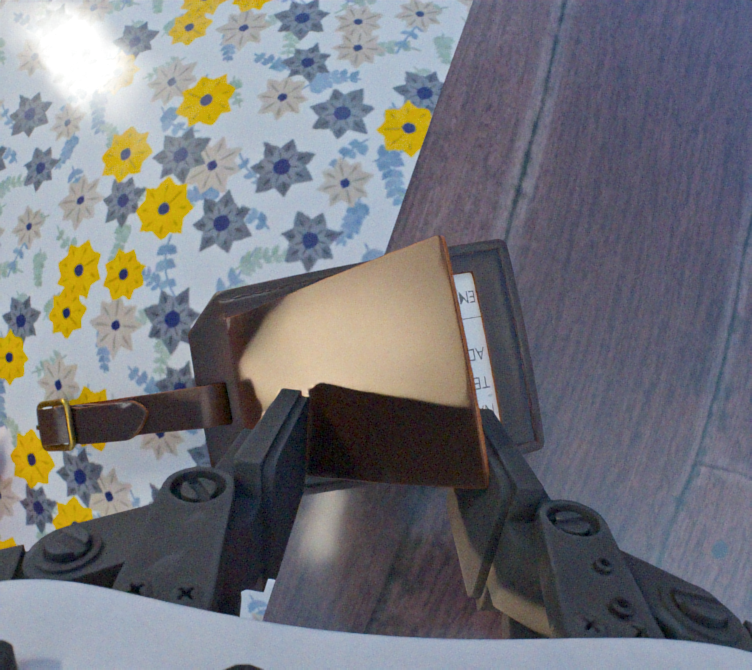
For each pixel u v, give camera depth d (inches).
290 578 5.04
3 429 5.34
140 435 5.21
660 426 4.90
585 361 5.00
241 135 5.37
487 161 5.20
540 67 5.24
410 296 3.24
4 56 5.72
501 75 5.26
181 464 5.16
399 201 5.20
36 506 5.25
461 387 3.00
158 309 5.29
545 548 2.10
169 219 5.35
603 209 5.09
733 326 4.91
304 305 4.10
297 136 5.32
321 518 5.06
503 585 2.48
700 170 5.04
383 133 5.27
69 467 5.25
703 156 5.05
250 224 5.29
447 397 3.09
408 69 5.31
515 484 2.59
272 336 4.50
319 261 5.21
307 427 4.13
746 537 4.73
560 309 5.05
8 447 5.32
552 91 5.21
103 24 5.65
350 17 5.40
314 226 5.24
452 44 5.30
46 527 5.22
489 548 2.72
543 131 5.19
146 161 5.43
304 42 5.41
